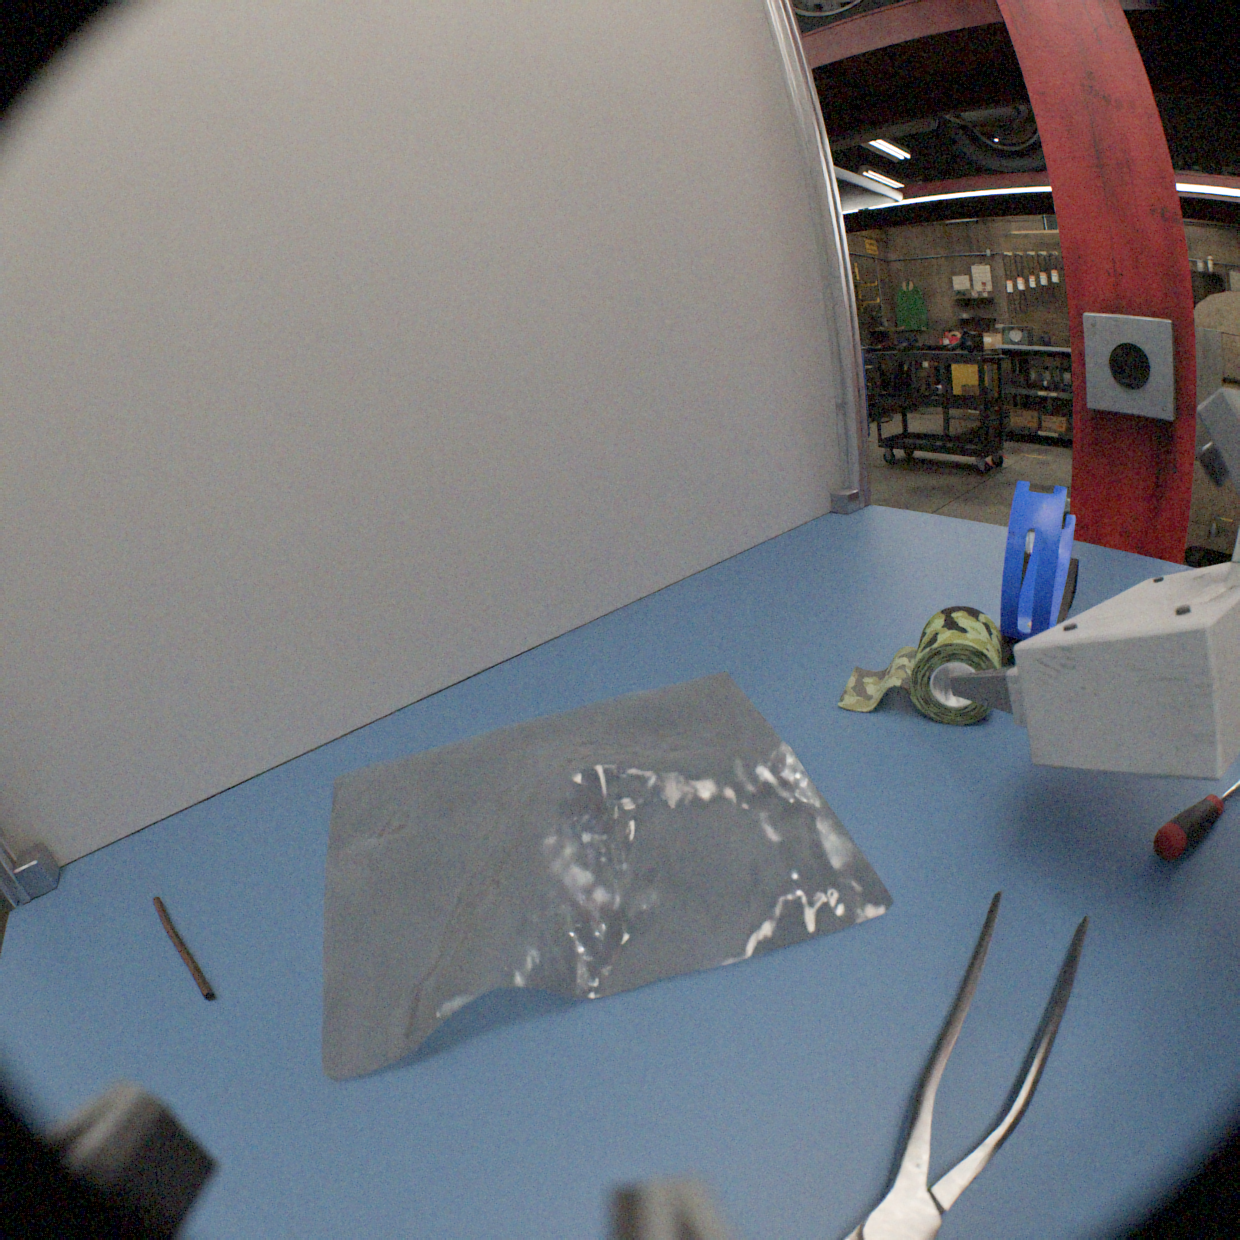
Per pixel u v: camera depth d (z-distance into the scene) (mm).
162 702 312
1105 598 411
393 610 416
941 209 2334
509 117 361
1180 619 127
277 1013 187
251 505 333
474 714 415
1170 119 3010
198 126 222
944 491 3275
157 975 194
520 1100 157
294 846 295
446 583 439
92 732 278
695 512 588
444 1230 105
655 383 521
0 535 214
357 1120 144
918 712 335
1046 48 363
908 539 610
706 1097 153
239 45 209
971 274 6390
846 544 622
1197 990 117
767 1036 172
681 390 542
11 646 229
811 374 661
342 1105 149
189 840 299
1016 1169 94
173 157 220
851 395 679
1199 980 120
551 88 372
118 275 228
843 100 1290
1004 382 6717
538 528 480
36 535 233
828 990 185
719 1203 114
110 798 289
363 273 338
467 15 301
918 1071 143
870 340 6925
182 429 289
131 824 301
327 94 270
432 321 381
